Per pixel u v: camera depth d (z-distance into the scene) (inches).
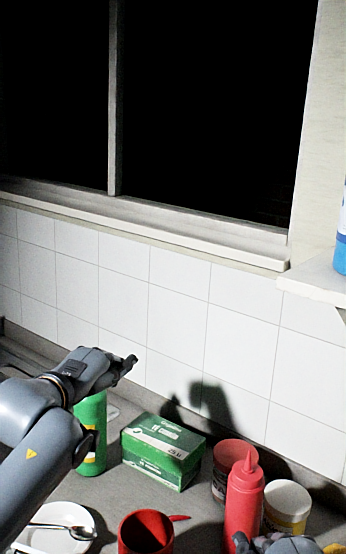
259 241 36.41
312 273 25.12
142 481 35.64
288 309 33.14
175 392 41.48
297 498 30.92
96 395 33.96
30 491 20.21
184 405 41.18
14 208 49.60
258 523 28.07
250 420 37.25
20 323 53.70
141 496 34.30
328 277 24.66
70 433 22.32
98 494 34.27
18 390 23.32
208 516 32.95
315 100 29.23
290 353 33.81
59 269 47.36
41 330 51.54
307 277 24.49
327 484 33.99
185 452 34.57
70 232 45.14
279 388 35.01
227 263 35.70
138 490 34.80
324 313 31.61
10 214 50.26
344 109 28.34
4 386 23.41
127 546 28.74
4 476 20.19
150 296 40.74
